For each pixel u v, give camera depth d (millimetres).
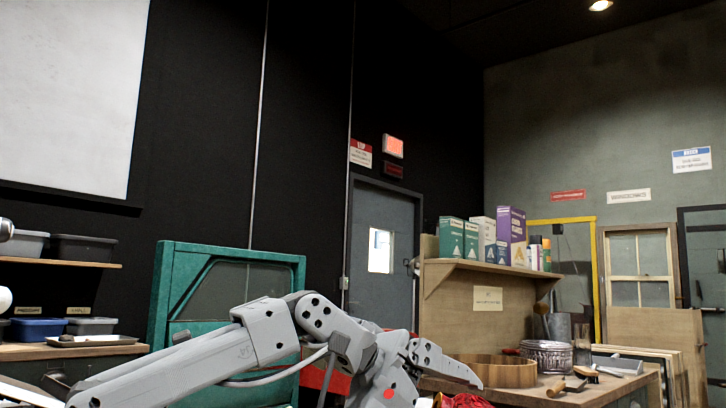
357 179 4975
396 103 5592
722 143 5289
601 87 6208
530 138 6718
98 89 3084
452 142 6490
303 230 4337
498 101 7126
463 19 6097
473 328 2152
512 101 6981
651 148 5729
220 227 3700
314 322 314
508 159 6882
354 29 5095
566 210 6252
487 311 2265
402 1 5772
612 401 1711
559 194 6341
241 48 3996
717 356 4635
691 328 3108
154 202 3327
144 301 3217
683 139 5532
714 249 4778
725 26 5438
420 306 1880
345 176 4822
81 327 2648
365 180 5051
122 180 3147
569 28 6211
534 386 1732
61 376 2262
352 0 5148
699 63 5546
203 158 3641
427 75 6159
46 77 2867
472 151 6899
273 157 4151
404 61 5792
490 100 7214
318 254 4451
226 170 3785
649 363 2423
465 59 6982
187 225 3496
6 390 921
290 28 4433
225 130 3810
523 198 6650
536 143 6651
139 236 3229
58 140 2886
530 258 2455
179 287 2933
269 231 4050
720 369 4605
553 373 2039
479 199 6932
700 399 3089
